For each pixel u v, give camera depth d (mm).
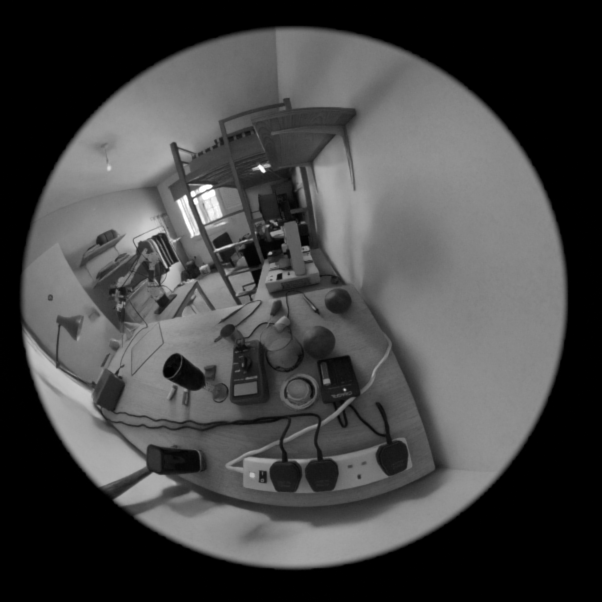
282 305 488
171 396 260
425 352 205
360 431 174
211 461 146
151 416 206
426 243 171
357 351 307
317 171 632
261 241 1281
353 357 298
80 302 501
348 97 122
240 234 2882
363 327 354
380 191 241
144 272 1749
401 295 279
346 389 226
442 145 57
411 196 163
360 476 98
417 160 110
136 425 166
